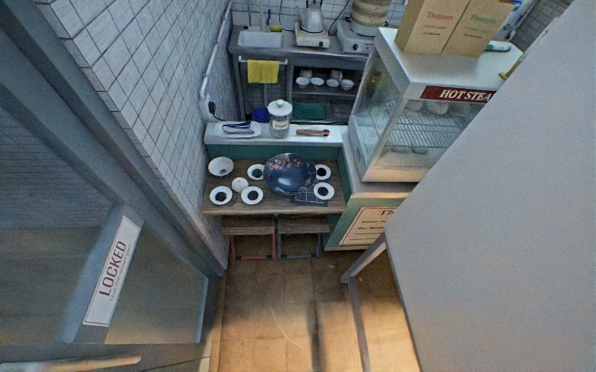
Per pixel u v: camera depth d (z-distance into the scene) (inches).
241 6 67.14
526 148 14.93
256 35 69.89
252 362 51.94
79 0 15.34
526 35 73.93
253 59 66.06
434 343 24.25
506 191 16.37
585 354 11.91
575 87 12.24
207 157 45.90
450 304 21.98
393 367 54.04
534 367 14.44
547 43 13.48
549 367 13.59
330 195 43.65
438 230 23.68
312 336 56.08
